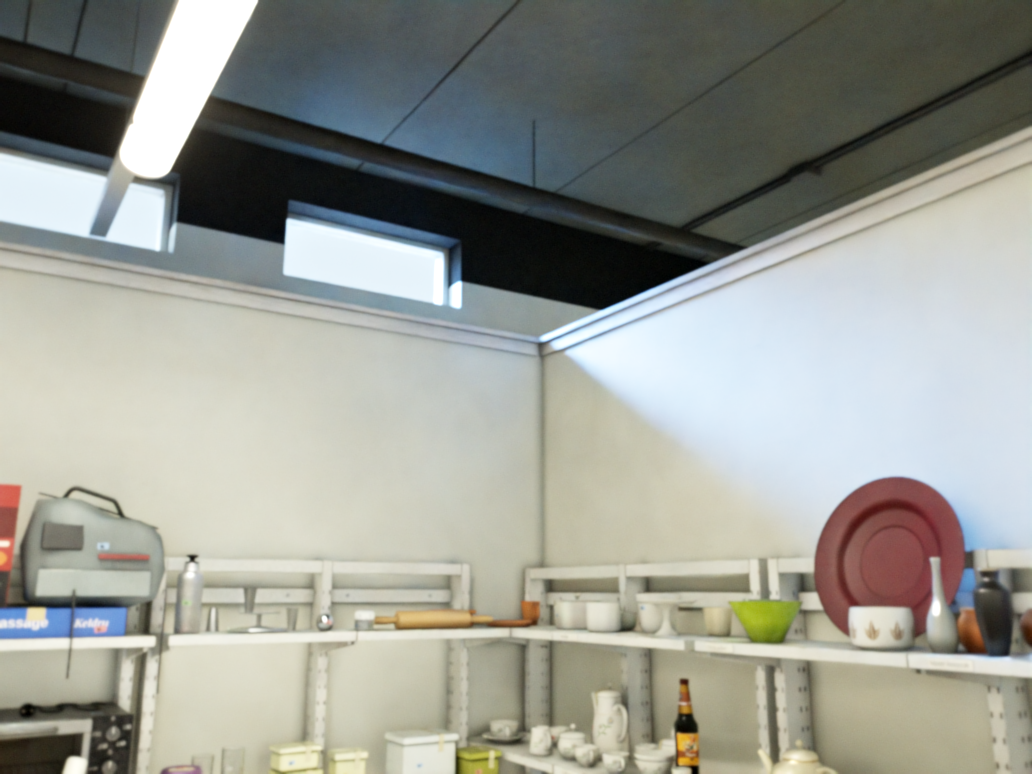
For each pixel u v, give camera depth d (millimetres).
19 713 2268
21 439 2667
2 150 3414
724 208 4423
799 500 2507
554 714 3369
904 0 2903
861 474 2344
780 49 3163
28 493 2650
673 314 3062
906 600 2044
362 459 3232
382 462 3271
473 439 3494
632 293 4831
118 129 3537
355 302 3943
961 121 3642
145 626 2725
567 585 3397
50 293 2785
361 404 3270
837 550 2231
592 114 3592
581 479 3402
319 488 3126
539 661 3402
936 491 2046
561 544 3463
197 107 2021
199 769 2507
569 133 3741
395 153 3210
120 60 3239
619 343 3302
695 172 4083
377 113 3589
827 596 2201
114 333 2863
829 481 2428
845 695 2306
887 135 3753
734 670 2636
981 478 2068
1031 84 3379
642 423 3133
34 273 2772
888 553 2131
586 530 3336
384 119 3634
